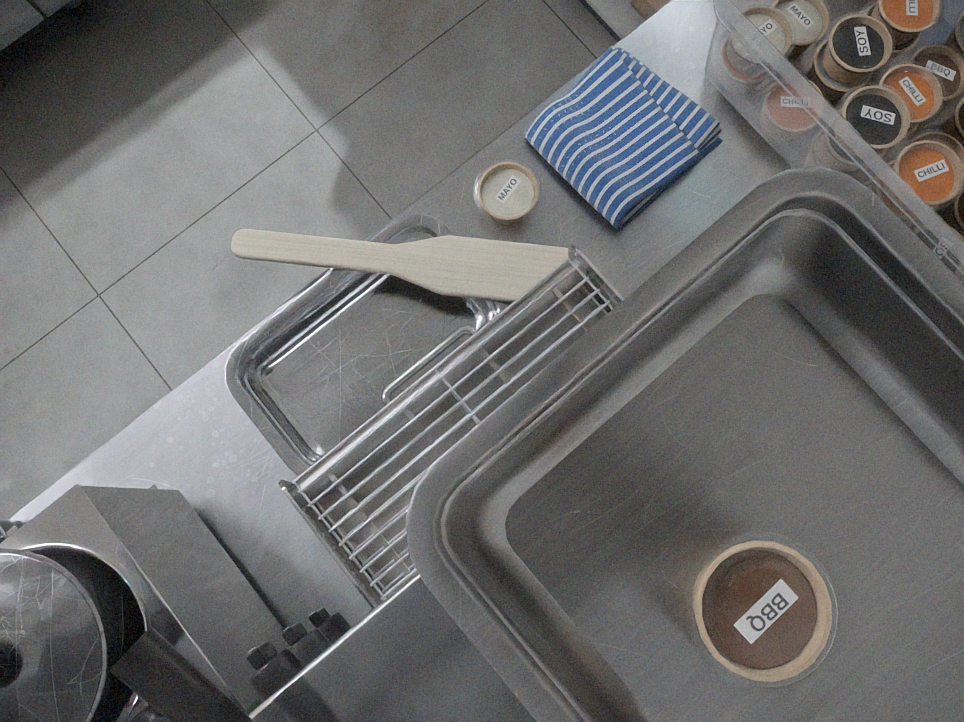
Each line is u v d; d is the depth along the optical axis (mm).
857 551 402
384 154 1812
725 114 861
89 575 561
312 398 813
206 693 354
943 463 409
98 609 536
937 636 395
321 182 1802
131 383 1731
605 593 400
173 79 1846
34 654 502
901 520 404
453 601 337
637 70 851
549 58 1847
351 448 608
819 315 419
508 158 855
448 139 1817
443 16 1867
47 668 502
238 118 1829
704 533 404
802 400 415
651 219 842
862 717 389
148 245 1781
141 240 1783
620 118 837
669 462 410
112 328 1751
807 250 403
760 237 387
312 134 1821
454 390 616
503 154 855
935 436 408
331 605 781
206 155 1815
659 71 870
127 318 1755
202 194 1800
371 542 597
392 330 824
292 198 1797
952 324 362
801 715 389
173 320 1753
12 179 1809
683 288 361
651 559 402
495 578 383
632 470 409
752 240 381
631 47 874
